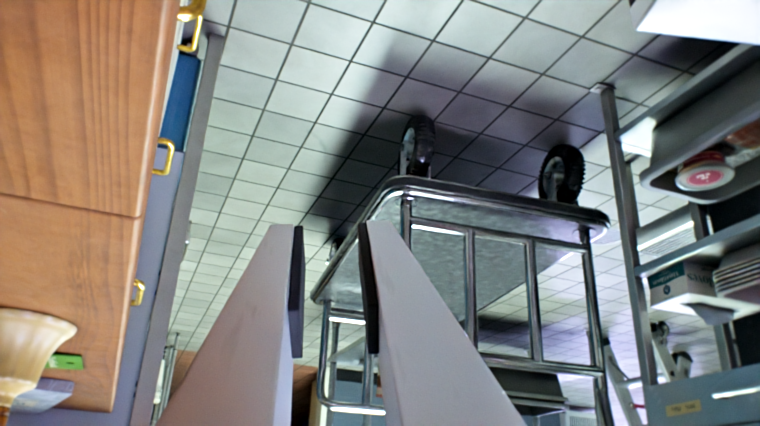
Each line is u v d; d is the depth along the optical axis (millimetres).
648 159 1955
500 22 1447
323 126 1875
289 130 1904
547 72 1600
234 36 1534
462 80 1646
